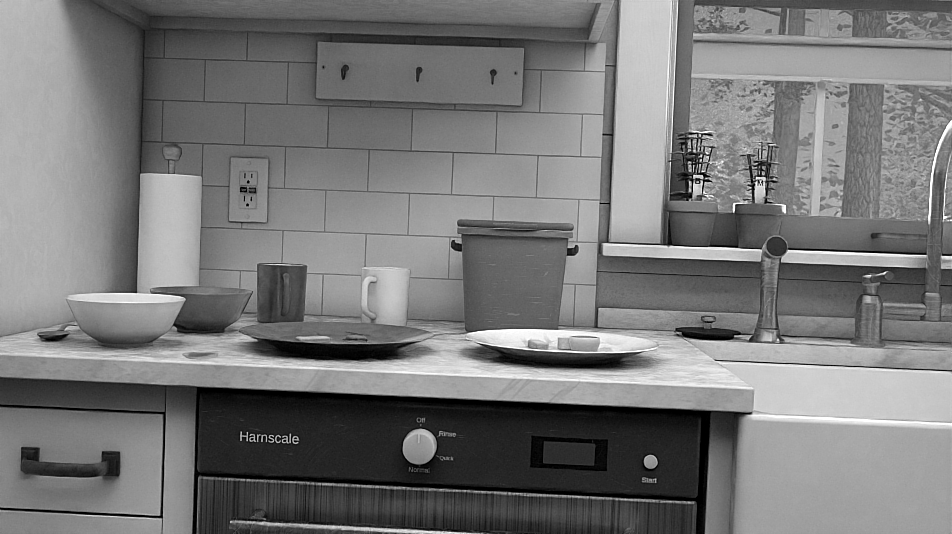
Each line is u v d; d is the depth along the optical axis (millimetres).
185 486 1260
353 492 1238
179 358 1244
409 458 1206
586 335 1387
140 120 1864
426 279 1852
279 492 1242
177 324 1506
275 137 1857
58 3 1524
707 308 1836
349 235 1856
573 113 1829
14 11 1396
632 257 1840
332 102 1850
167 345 1362
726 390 1188
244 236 1866
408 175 1847
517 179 1837
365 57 1825
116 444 1263
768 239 1671
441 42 1836
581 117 1828
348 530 1179
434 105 1841
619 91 1811
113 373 1224
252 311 1869
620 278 1842
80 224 1630
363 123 1848
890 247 1861
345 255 1858
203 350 1326
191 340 1426
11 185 1406
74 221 1608
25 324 1462
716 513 1228
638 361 1384
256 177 1854
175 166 1868
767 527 1184
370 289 1679
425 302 1853
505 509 1229
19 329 1445
